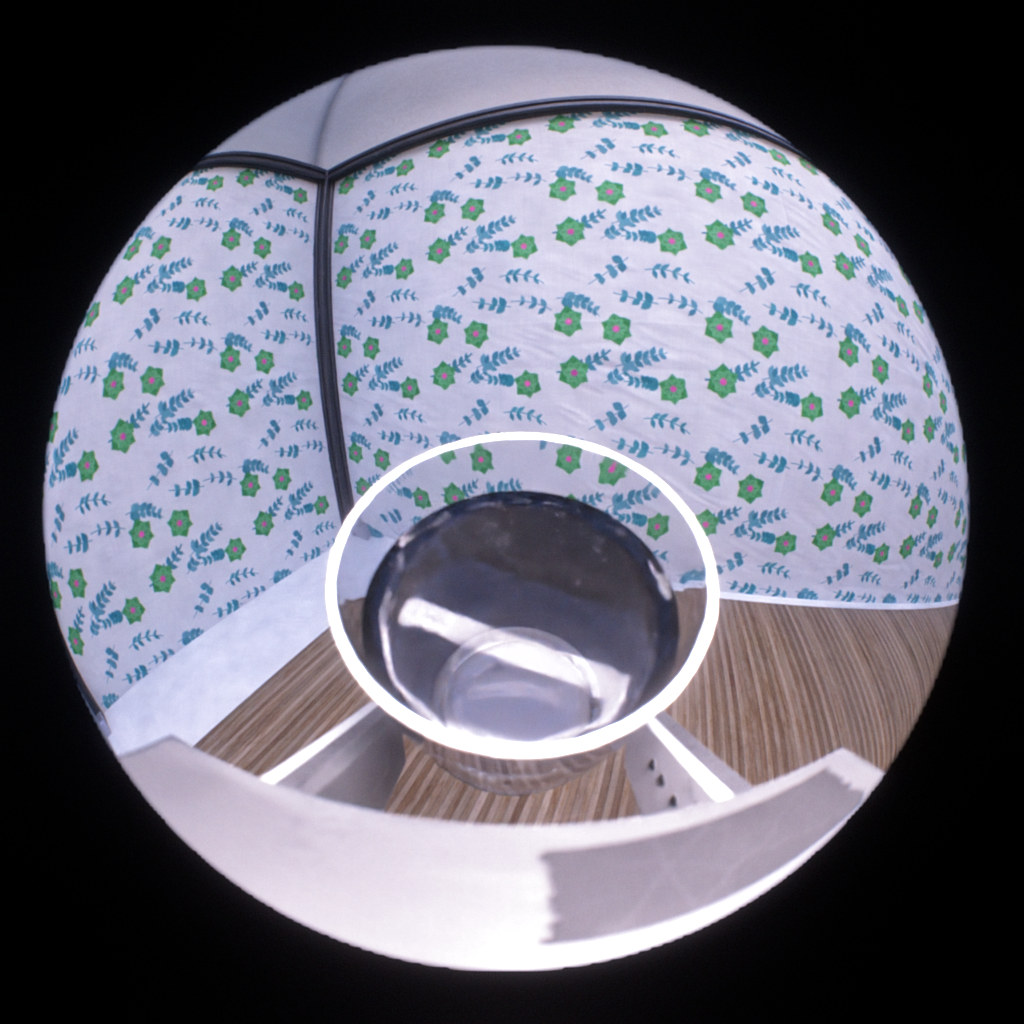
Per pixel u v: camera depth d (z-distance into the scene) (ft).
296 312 1.936
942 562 1.113
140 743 0.734
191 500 1.484
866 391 1.195
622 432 1.797
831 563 1.563
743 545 1.751
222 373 1.549
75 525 0.779
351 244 1.895
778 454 1.524
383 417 2.281
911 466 1.159
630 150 1.186
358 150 1.890
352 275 1.979
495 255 1.666
